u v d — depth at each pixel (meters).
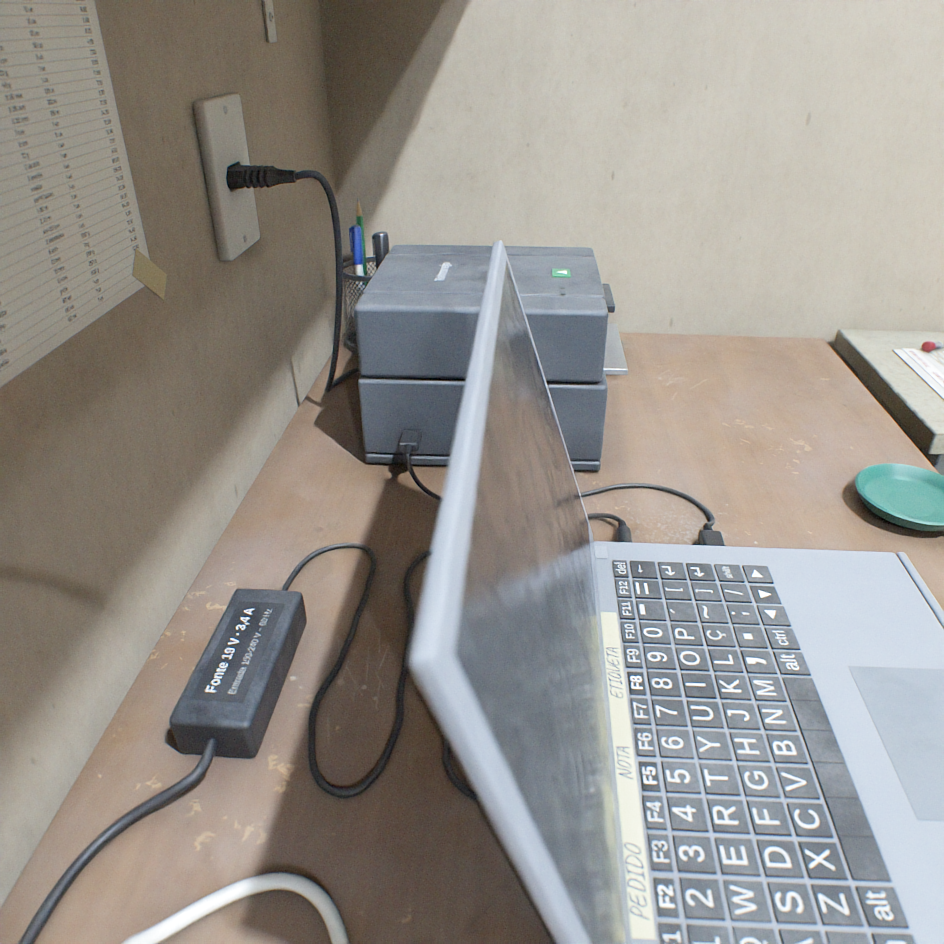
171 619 0.496
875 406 0.759
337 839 0.361
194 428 0.552
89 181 0.404
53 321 0.378
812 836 0.339
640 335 0.929
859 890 0.316
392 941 0.320
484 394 0.268
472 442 0.231
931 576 0.527
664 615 0.468
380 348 0.603
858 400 0.771
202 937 0.320
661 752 0.380
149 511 0.488
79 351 0.403
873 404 0.763
